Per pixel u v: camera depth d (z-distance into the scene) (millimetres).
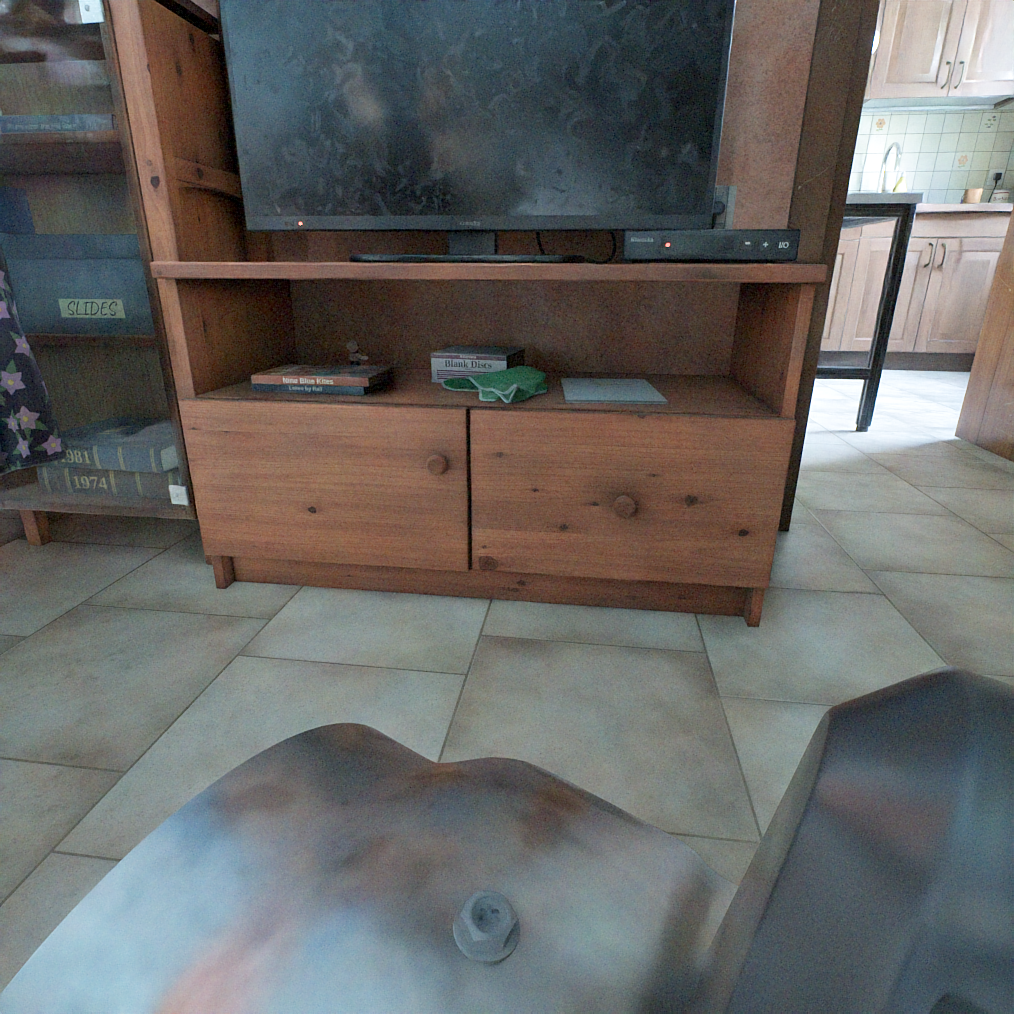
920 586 1111
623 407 902
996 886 63
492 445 911
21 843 598
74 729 748
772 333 923
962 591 1094
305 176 989
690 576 939
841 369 2164
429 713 780
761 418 852
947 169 3801
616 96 909
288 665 874
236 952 137
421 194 980
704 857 588
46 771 685
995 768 68
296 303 1317
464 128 943
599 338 1260
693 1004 130
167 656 893
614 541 936
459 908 137
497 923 132
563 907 143
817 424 2342
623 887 153
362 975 125
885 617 1009
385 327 1310
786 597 1070
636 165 936
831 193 1112
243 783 180
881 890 70
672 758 709
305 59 935
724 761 705
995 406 1933
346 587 1083
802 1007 77
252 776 183
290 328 1263
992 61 3349
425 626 973
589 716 776
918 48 3372
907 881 68
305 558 1017
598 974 130
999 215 3367
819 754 84
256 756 190
